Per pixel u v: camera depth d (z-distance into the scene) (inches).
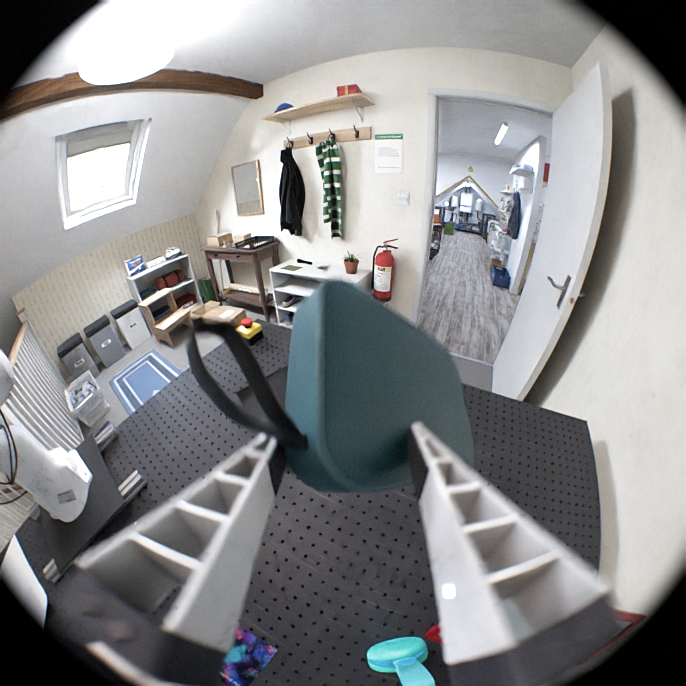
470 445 5.68
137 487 13.91
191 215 100.37
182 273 99.50
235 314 87.67
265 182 74.72
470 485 2.21
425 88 37.40
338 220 70.85
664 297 10.18
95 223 52.88
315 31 25.09
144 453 17.26
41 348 46.20
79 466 12.54
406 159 51.84
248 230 91.22
